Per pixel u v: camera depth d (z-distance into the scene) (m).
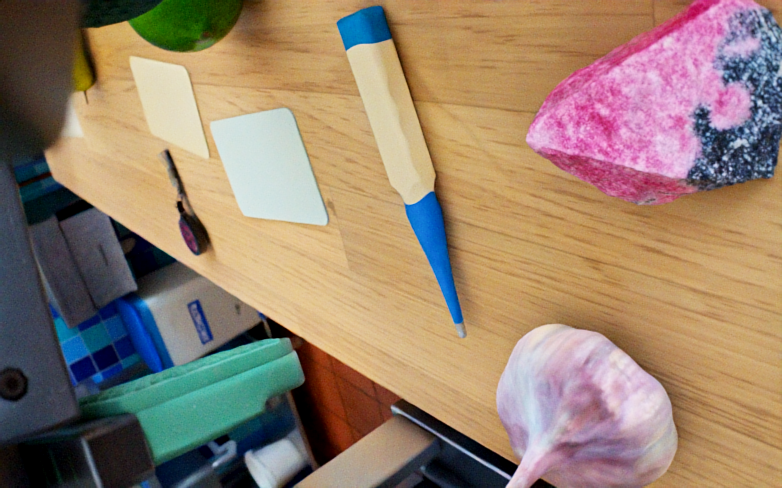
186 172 0.434
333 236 0.312
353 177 0.275
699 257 0.163
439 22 0.197
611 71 0.130
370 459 0.314
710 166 0.133
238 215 0.394
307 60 0.262
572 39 0.164
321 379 2.903
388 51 0.214
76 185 0.783
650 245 0.174
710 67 0.123
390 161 0.230
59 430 0.105
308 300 0.369
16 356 0.084
